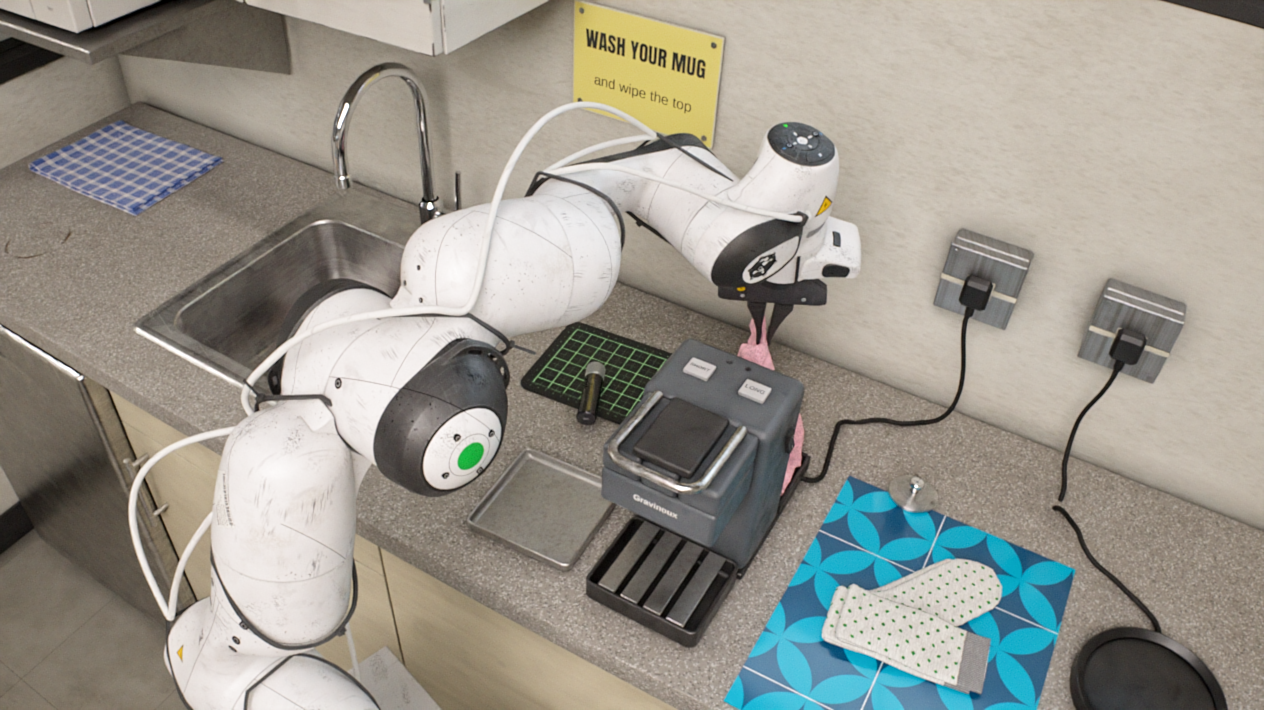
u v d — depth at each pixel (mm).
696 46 1320
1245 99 1010
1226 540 1254
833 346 1497
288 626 723
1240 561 1226
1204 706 1041
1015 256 1230
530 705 1370
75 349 1435
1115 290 1184
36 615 2087
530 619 1137
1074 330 1273
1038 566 1209
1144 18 1020
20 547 2227
